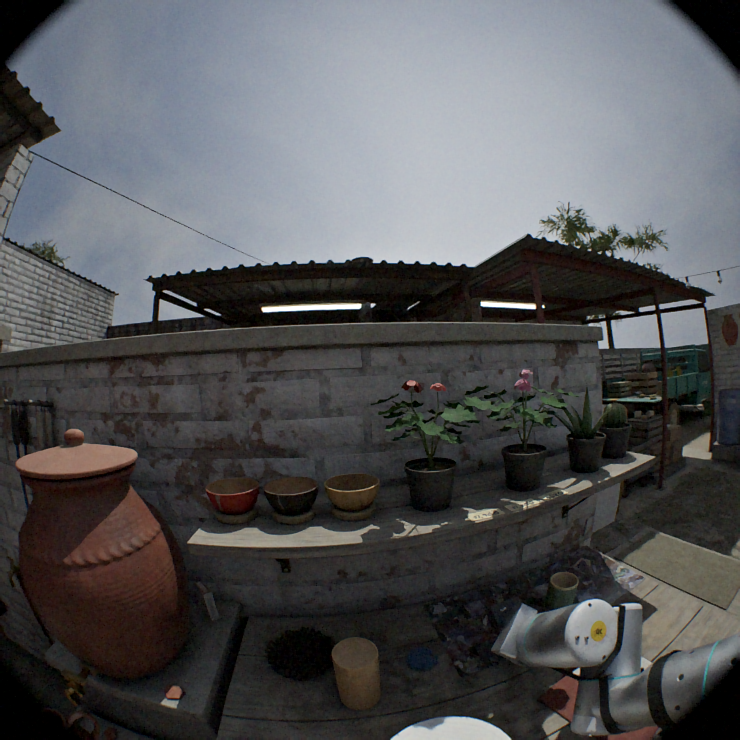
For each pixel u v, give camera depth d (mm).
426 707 317
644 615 355
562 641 220
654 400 3676
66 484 285
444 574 707
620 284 2724
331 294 3474
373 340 703
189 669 338
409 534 446
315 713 309
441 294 3132
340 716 305
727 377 2273
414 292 3542
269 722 271
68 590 214
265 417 673
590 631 210
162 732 208
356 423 701
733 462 1839
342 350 707
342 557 672
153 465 618
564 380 797
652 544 846
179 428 637
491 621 405
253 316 4497
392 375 721
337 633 560
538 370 785
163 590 349
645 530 984
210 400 656
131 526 366
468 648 466
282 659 427
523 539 752
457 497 585
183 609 390
